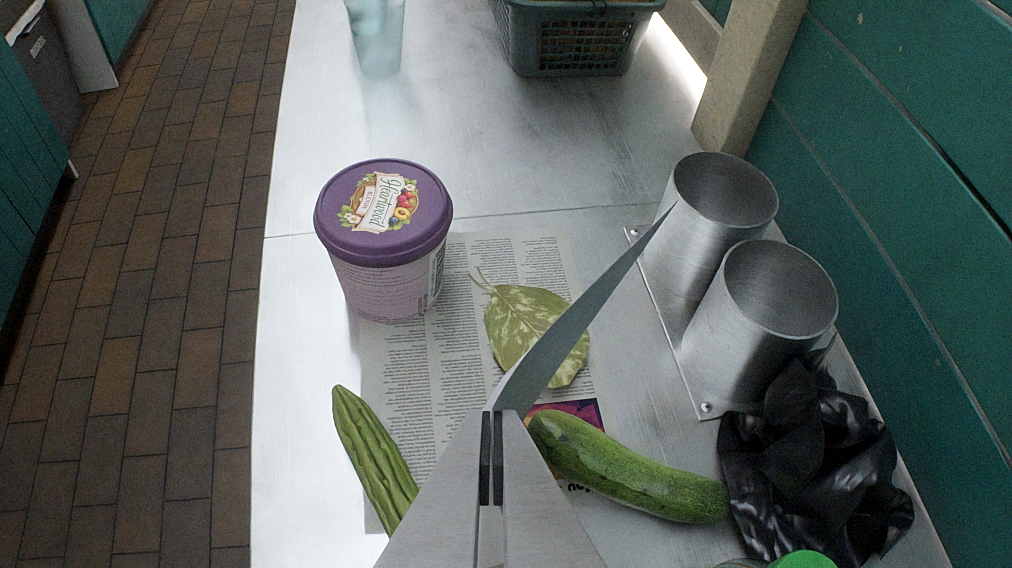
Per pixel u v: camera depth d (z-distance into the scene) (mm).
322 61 802
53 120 1902
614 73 812
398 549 85
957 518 413
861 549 419
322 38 842
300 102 740
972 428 398
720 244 510
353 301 525
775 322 542
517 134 721
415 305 527
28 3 1804
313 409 485
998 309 369
